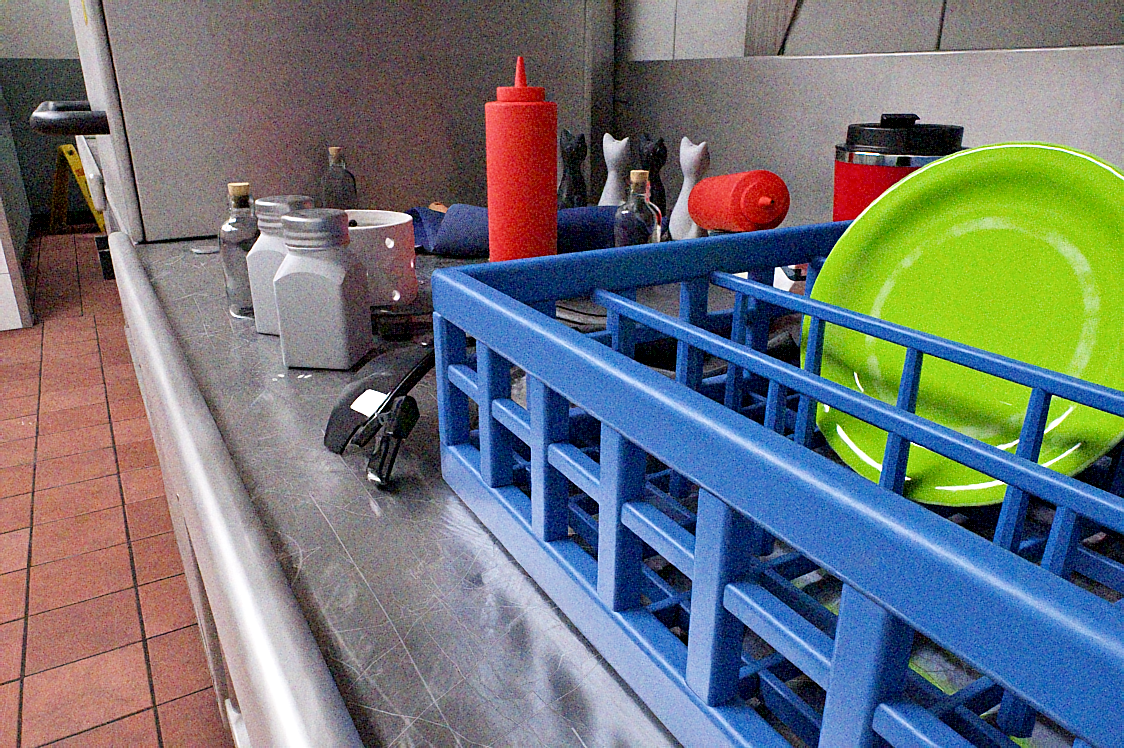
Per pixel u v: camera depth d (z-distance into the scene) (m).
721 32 1.000
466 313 0.299
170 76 0.855
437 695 0.235
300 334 0.492
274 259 0.544
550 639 0.259
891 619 0.145
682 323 0.303
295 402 0.450
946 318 0.330
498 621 0.268
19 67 5.628
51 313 3.758
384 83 0.974
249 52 0.887
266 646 0.230
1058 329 0.293
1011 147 0.312
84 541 1.894
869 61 0.797
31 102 5.724
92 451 2.354
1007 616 0.122
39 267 4.688
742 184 0.684
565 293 0.351
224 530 0.289
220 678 1.103
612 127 1.217
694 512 0.335
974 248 0.327
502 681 0.241
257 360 0.518
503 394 0.299
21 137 5.756
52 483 2.167
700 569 0.195
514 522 0.293
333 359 0.495
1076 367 0.285
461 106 1.033
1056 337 0.293
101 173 1.571
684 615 0.254
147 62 0.840
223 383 0.479
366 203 1.008
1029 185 0.310
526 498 0.303
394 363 0.413
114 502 2.070
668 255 0.373
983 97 0.705
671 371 0.454
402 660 0.250
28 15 5.565
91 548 1.865
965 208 0.333
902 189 0.349
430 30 0.983
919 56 0.750
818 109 0.861
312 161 0.958
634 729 0.223
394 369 0.407
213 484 0.322
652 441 0.202
